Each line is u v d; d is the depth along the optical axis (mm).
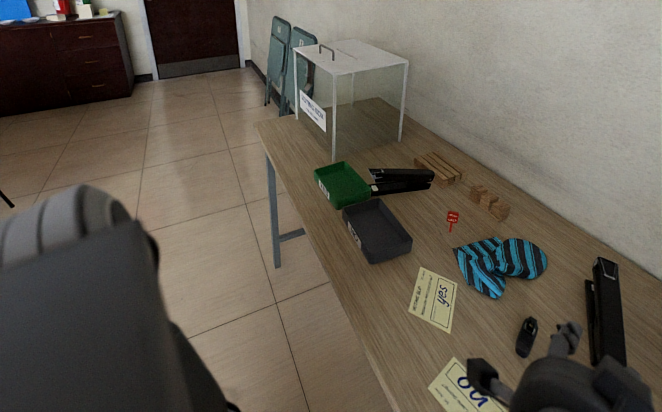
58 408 85
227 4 3776
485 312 551
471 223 731
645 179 603
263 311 1269
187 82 3668
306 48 1115
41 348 99
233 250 1539
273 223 1347
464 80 967
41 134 2656
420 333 524
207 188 1961
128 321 105
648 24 568
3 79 2833
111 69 3119
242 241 1586
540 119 771
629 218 635
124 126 2737
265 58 3352
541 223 725
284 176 910
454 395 449
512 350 498
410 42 1171
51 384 90
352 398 1012
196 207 1814
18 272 124
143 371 93
